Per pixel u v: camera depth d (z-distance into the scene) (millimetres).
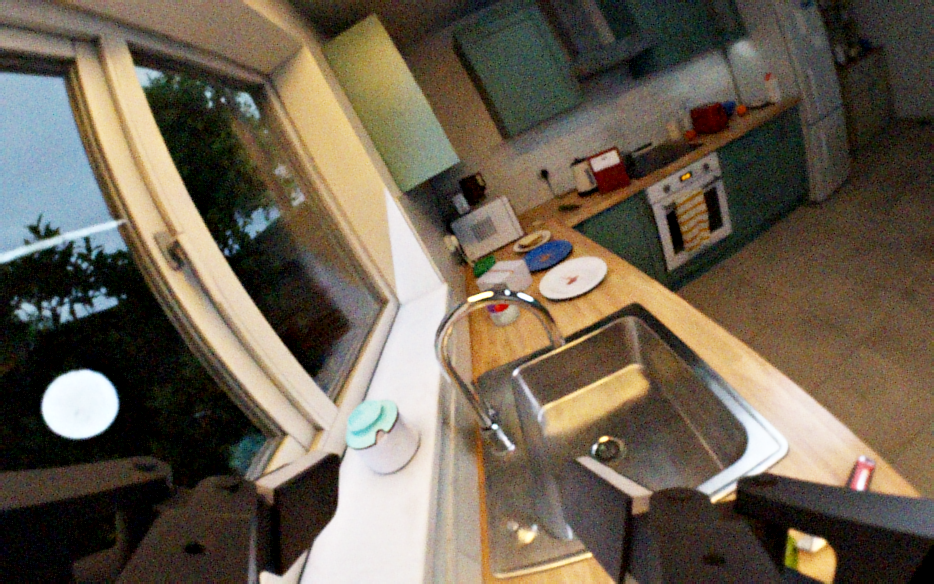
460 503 404
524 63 1557
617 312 733
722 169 1428
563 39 1719
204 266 362
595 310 799
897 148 940
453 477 433
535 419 735
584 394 750
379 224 1004
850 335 685
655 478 441
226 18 502
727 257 1669
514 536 362
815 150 1219
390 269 1054
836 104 1067
